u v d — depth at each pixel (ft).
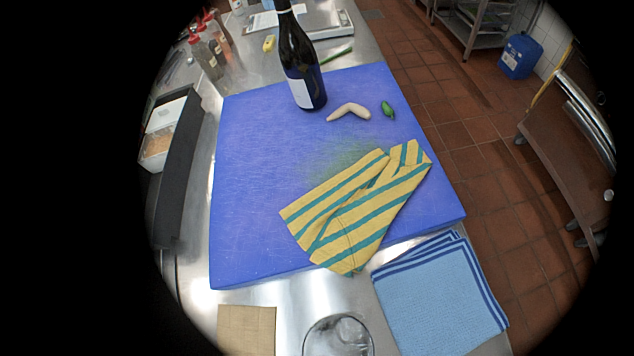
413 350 1.013
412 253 1.305
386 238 1.247
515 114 5.682
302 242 1.223
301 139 1.618
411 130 1.659
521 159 4.928
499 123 5.501
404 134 1.639
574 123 3.267
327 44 2.590
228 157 1.540
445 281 1.213
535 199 4.403
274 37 2.659
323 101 1.733
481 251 3.891
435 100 5.914
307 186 1.418
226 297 1.201
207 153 1.759
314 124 1.693
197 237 1.388
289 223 1.285
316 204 1.345
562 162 3.696
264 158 1.532
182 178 1.552
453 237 1.352
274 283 1.259
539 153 4.272
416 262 1.262
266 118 1.733
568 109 3.186
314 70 1.467
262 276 1.135
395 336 1.073
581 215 3.475
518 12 6.535
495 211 4.285
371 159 1.484
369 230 1.221
